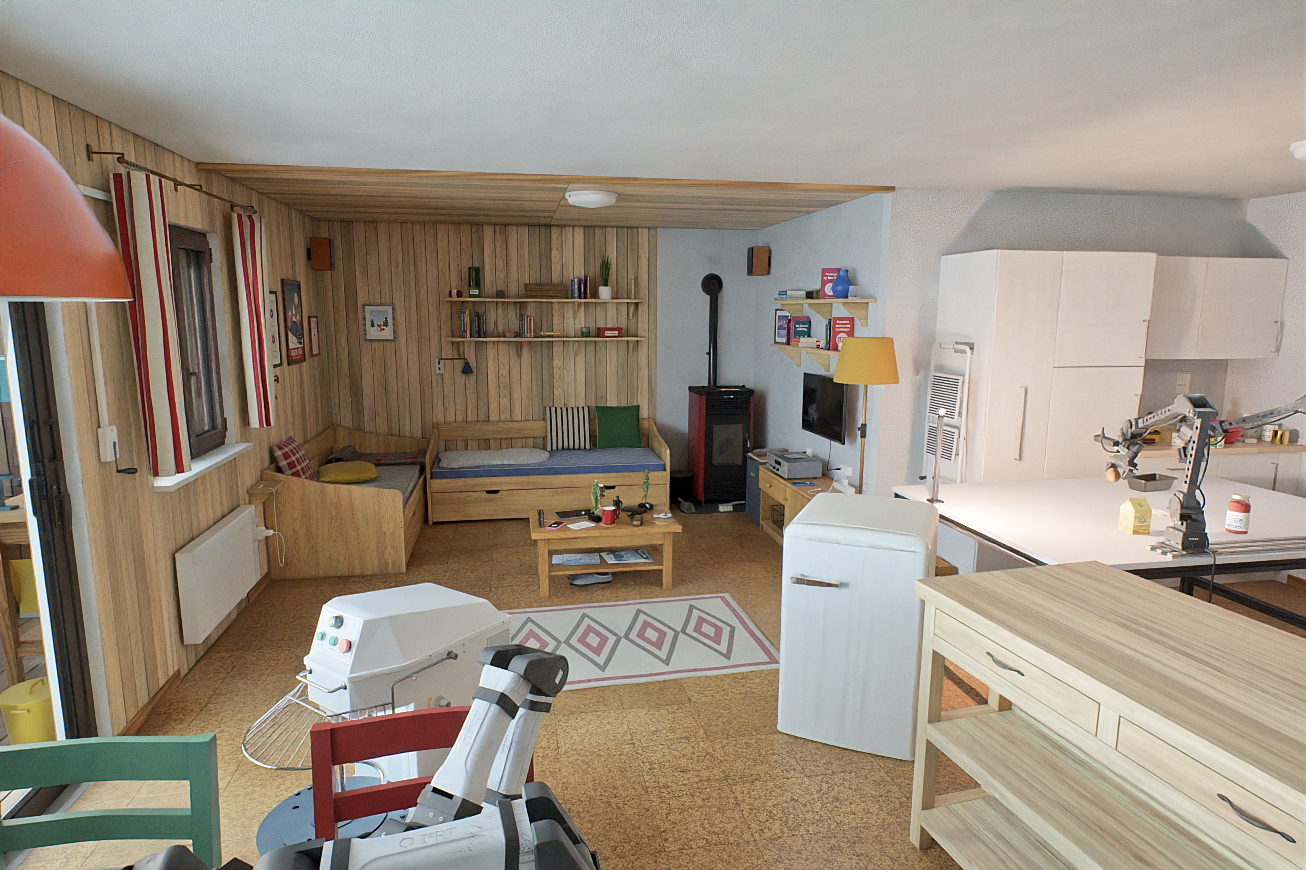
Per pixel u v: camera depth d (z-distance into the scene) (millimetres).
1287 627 4206
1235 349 4840
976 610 2129
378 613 2043
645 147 3500
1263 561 2916
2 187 431
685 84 2522
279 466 4955
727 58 2260
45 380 2680
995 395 4311
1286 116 2908
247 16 1948
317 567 4918
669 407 7206
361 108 2837
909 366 4818
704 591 4717
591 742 3065
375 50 2201
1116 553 2907
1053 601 2197
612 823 2581
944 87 2546
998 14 1918
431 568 5118
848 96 2656
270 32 2060
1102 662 1816
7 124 467
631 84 2524
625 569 4688
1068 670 1806
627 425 6979
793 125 3075
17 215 432
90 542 2830
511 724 1181
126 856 2418
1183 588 4425
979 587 2306
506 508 6234
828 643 2985
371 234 6494
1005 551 3117
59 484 2742
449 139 3348
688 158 3750
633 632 4098
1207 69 2348
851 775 2853
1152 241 4981
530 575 4989
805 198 5073
